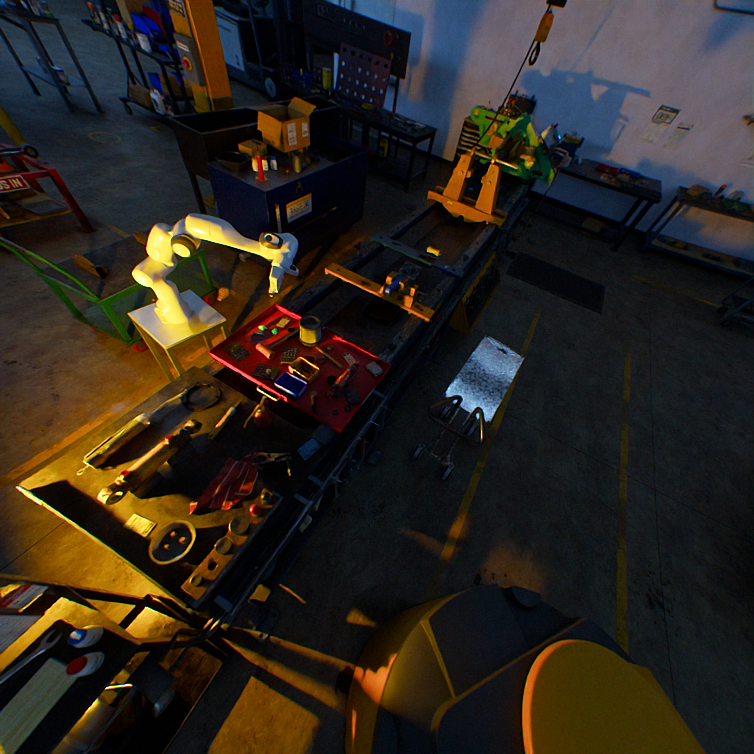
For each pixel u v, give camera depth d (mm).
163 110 5782
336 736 1730
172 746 1640
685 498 2996
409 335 2267
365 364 2030
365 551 2270
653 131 5815
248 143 3504
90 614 1226
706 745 2002
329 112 4538
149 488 1365
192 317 2019
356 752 1238
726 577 2617
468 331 3336
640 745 967
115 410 2597
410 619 1356
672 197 6206
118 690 1465
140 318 1944
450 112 6919
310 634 1946
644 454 3232
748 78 5167
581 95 5925
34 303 3113
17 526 2063
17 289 3181
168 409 1614
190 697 1668
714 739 2025
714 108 5431
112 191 4480
